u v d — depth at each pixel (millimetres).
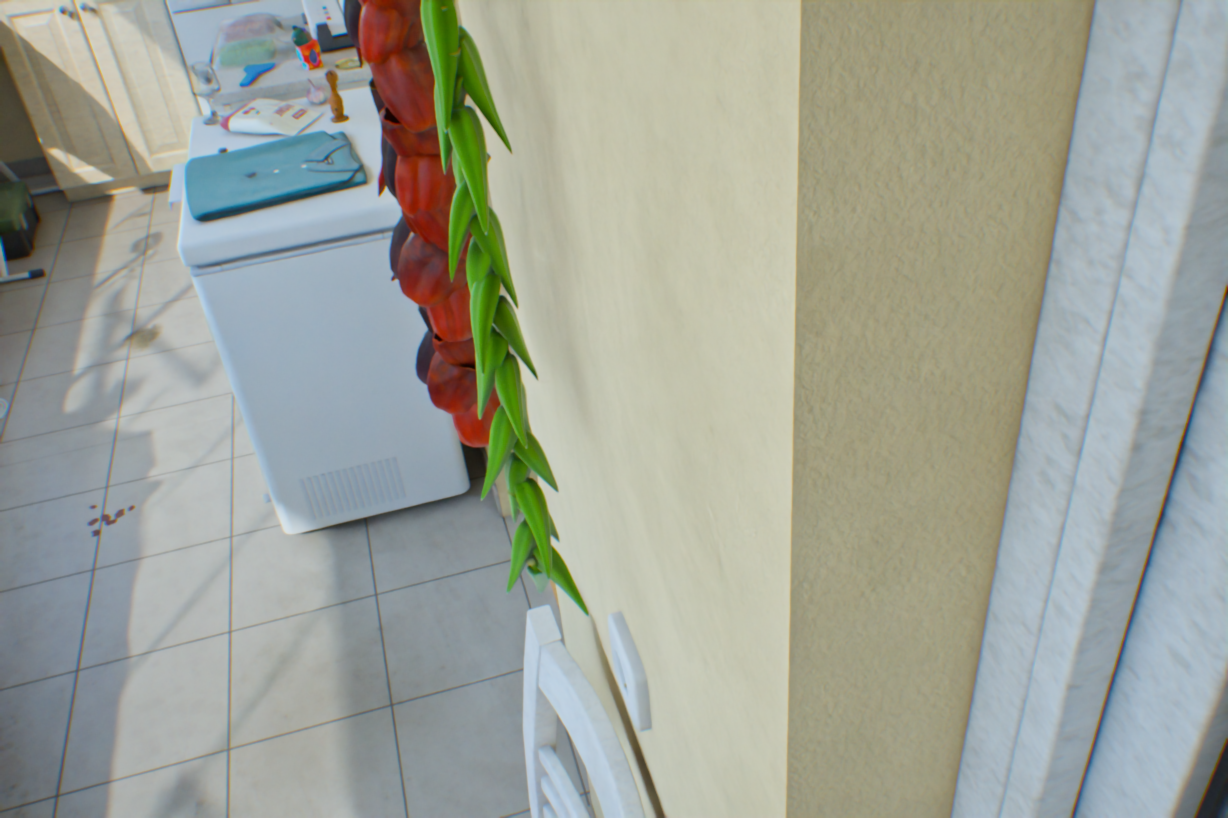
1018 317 397
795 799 539
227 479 2918
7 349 3574
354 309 2361
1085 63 340
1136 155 327
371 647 2393
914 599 474
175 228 4214
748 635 535
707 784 745
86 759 2214
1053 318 388
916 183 351
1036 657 456
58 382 3383
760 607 500
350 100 2767
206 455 3013
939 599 479
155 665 2404
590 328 781
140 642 2464
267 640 2436
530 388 1303
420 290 801
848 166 341
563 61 653
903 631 485
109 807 2117
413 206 759
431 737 2186
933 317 386
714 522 549
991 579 481
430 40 409
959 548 463
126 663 2416
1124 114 328
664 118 468
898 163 345
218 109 4264
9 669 2431
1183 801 430
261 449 2499
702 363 501
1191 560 385
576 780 2078
